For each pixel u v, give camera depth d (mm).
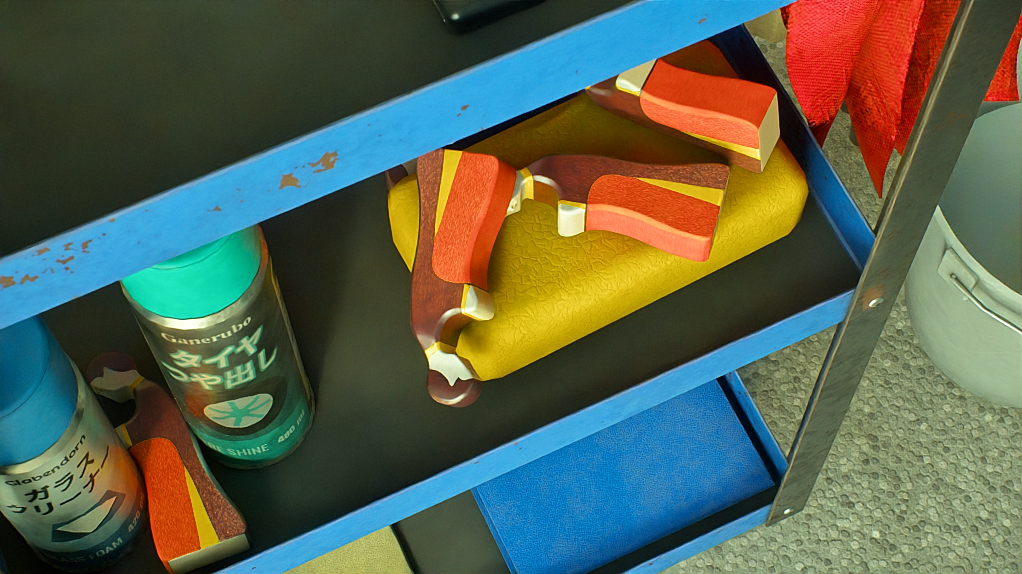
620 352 932
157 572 884
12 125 591
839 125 1526
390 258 956
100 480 809
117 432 888
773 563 1362
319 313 943
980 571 1358
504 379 926
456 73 556
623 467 1256
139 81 598
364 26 606
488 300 862
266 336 791
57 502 793
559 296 883
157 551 863
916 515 1378
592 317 905
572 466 1257
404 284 950
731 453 1259
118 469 829
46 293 557
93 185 581
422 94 555
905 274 910
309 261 956
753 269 952
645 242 889
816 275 950
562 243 893
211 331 753
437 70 599
